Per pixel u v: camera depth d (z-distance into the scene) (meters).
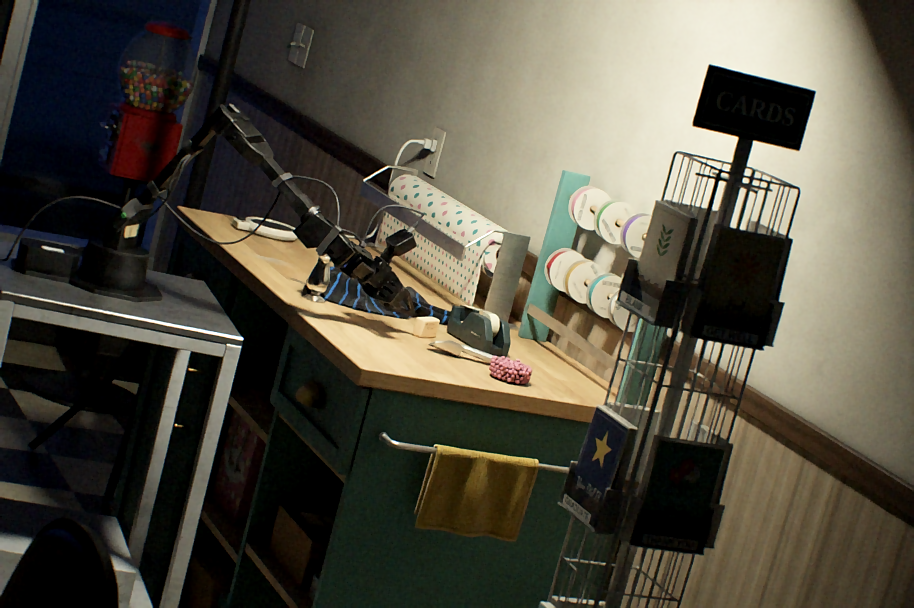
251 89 6.723
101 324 4.165
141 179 6.630
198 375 4.855
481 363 4.298
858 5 3.866
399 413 4.054
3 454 5.998
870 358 3.666
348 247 4.234
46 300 4.126
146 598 4.540
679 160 4.351
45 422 6.412
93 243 4.337
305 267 4.809
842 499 3.664
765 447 3.901
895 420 3.574
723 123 3.438
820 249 3.854
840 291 3.778
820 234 3.862
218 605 4.691
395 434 4.062
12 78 7.057
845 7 3.902
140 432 5.196
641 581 4.208
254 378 4.840
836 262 3.803
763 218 4.039
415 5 5.703
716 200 4.199
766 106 3.458
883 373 3.626
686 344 3.510
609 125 4.639
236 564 4.508
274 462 4.464
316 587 4.228
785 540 3.795
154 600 4.901
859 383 3.683
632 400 4.245
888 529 3.535
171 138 6.632
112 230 4.326
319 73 6.258
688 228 3.397
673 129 4.392
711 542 3.555
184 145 4.294
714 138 4.243
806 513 3.752
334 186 5.996
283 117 6.420
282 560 4.392
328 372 4.172
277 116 6.469
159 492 4.997
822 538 3.697
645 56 4.545
